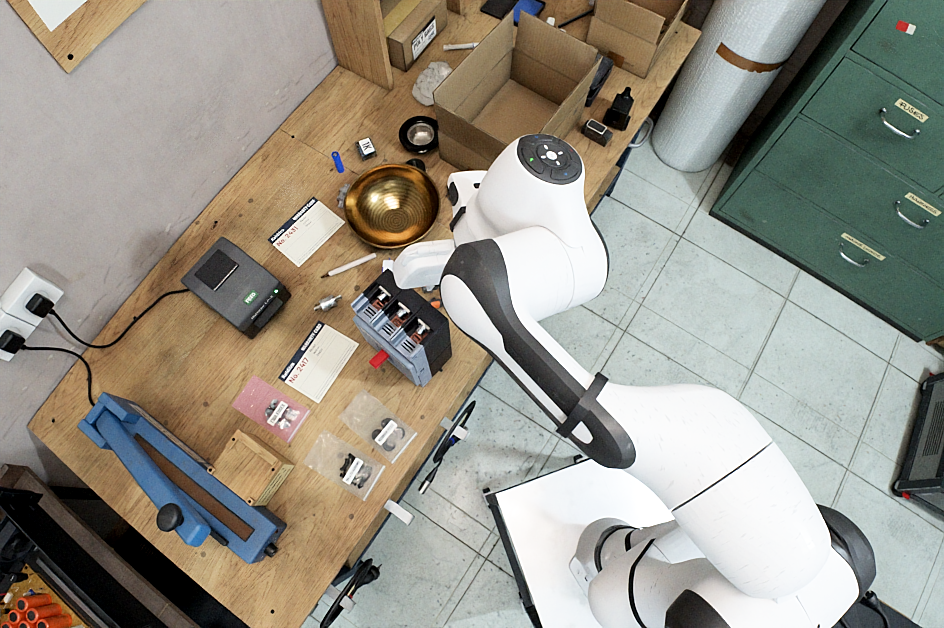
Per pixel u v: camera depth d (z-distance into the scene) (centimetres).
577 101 124.3
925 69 122.9
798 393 202.2
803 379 203.9
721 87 182.7
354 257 126.0
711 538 42.5
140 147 104.7
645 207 226.9
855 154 157.9
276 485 107.5
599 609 75.6
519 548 111.9
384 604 180.8
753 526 40.3
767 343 208.4
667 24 147.1
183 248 127.1
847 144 157.0
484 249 50.2
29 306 94.8
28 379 109.3
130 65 92.1
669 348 208.0
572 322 211.4
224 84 114.8
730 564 41.8
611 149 134.9
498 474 193.9
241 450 104.8
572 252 52.7
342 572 155.9
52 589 109.0
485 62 123.8
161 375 117.6
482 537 187.4
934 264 170.6
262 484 102.8
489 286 48.5
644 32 128.6
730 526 41.2
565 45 121.3
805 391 202.4
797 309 212.7
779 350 207.5
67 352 110.6
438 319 94.1
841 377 203.9
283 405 113.2
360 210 126.5
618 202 227.7
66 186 94.2
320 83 143.5
